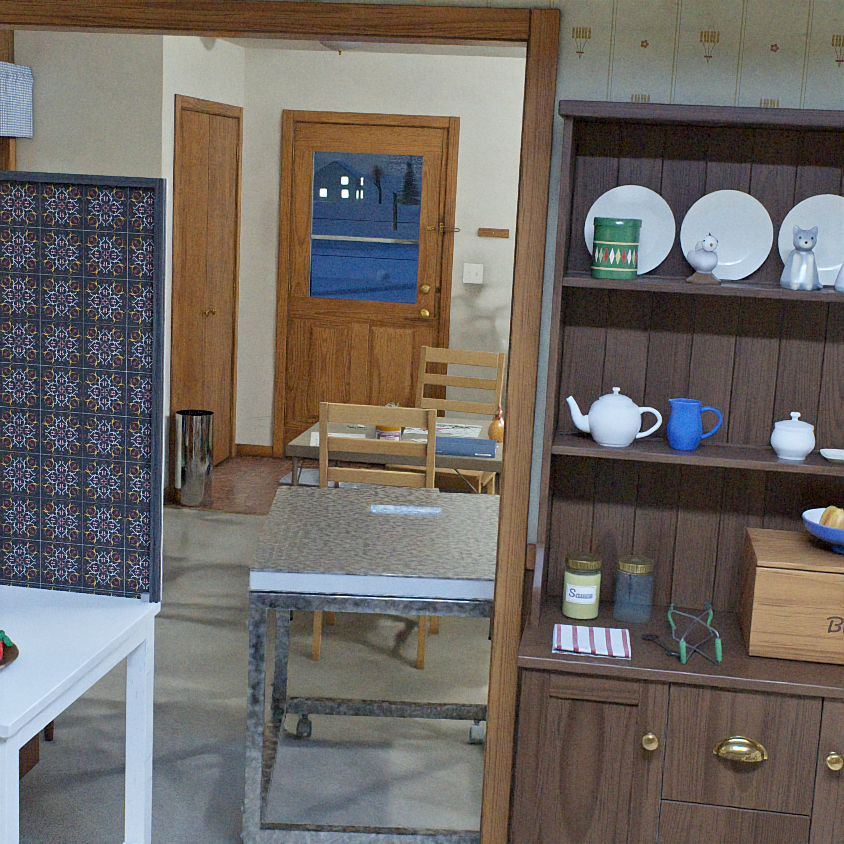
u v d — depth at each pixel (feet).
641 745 8.730
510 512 10.018
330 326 27.022
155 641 16.607
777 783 8.631
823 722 8.520
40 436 9.956
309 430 18.141
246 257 27.035
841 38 9.168
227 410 27.002
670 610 9.291
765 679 8.512
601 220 9.006
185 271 23.822
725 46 9.292
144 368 9.728
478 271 26.343
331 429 18.288
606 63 9.432
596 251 9.074
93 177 9.492
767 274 9.398
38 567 10.133
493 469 16.790
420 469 20.127
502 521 10.038
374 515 12.679
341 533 11.988
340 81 26.166
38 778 12.783
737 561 9.763
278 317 27.083
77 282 9.709
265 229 26.878
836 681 8.539
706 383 9.587
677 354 9.584
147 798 10.155
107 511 9.962
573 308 9.644
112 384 9.791
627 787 8.819
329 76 26.183
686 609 9.858
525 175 9.594
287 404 27.416
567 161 8.891
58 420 9.910
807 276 8.878
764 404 9.548
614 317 9.610
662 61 9.372
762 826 8.694
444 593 10.874
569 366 9.718
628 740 8.765
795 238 8.877
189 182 23.682
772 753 8.604
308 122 26.494
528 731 8.833
